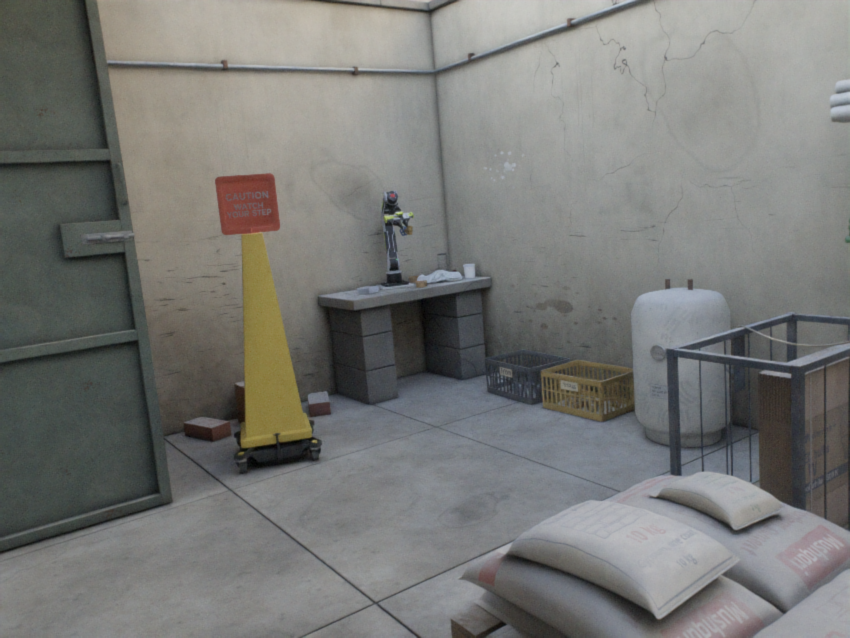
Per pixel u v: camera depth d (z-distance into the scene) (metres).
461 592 2.061
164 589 2.226
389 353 4.128
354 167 4.339
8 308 2.553
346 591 2.120
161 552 2.477
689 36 3.141
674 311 2.922
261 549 2.432
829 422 2.026
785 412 1.935
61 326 2.649
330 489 2.899
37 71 2.540
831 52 2.692
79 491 2.732
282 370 3.192
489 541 2.350
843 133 2.700
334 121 4.238
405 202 4.573
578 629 1.397
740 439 3.090
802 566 1.522
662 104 3.299
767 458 1.997
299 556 2.359
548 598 1.469
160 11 3.633
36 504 2.657
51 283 2.619
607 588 1.391
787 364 1.873
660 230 3.413
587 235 3.786
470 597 2.032
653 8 3.262
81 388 2.704
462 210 4.610
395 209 4.091
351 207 4.350
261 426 3.178
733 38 2.984
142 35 3.593
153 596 2.191
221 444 3.599
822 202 2.798
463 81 4.403
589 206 3.744
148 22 3.604
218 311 3.926
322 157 4.211
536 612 1.500
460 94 4.445
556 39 3.751
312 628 1.949
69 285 2.651
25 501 2.636
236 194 3.144
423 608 1.997
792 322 2.531
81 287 2.674
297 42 4.065
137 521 2.753
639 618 1.340
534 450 3.146
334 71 4.193
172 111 3.703
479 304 4.489
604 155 3.613
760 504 1.654
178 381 3.831
